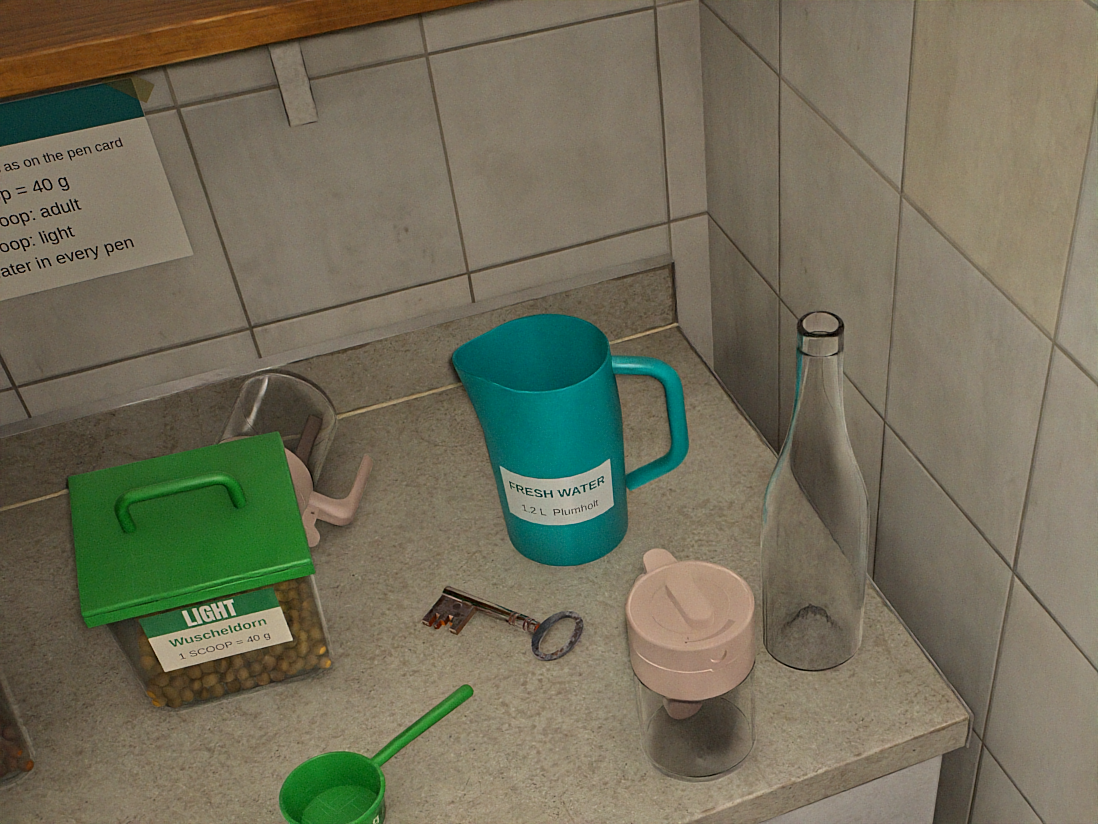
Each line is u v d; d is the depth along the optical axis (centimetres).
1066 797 111.0
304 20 87.5
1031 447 97.7
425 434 133.1
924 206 99.7
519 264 133.7
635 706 111.5
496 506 126.6
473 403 112.2
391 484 128.6
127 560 103.6
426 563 122.0
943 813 135.7
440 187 125.1
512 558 122.3
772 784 106.5
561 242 133.9
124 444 127.6
